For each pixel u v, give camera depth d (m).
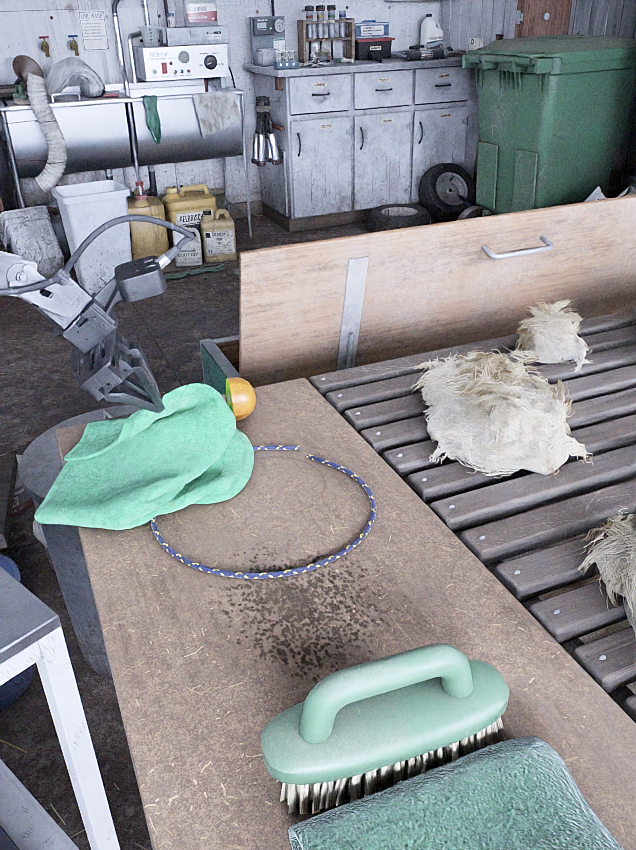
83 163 4.192
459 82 4.711
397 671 0.485
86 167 4.233
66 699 0.795
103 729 1.527
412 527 0.759
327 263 1.339
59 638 0.761
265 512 0.788
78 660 1.690
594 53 3.473
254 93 4.854
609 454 0.869
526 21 4.017
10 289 0.690
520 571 0.697
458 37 4.959
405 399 1.003
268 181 4.911
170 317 3.542
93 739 1.506
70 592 1.532
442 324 1.559
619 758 0.524
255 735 0.548
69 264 0.720
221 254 4.239
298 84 4.327
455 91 4.728
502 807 0.470
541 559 0.711
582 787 0.505
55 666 0.769
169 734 0.551
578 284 1.645
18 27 4.193
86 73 4.023
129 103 4.083
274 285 1.325
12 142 3.964
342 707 0.511
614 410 0.965
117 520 0.749
